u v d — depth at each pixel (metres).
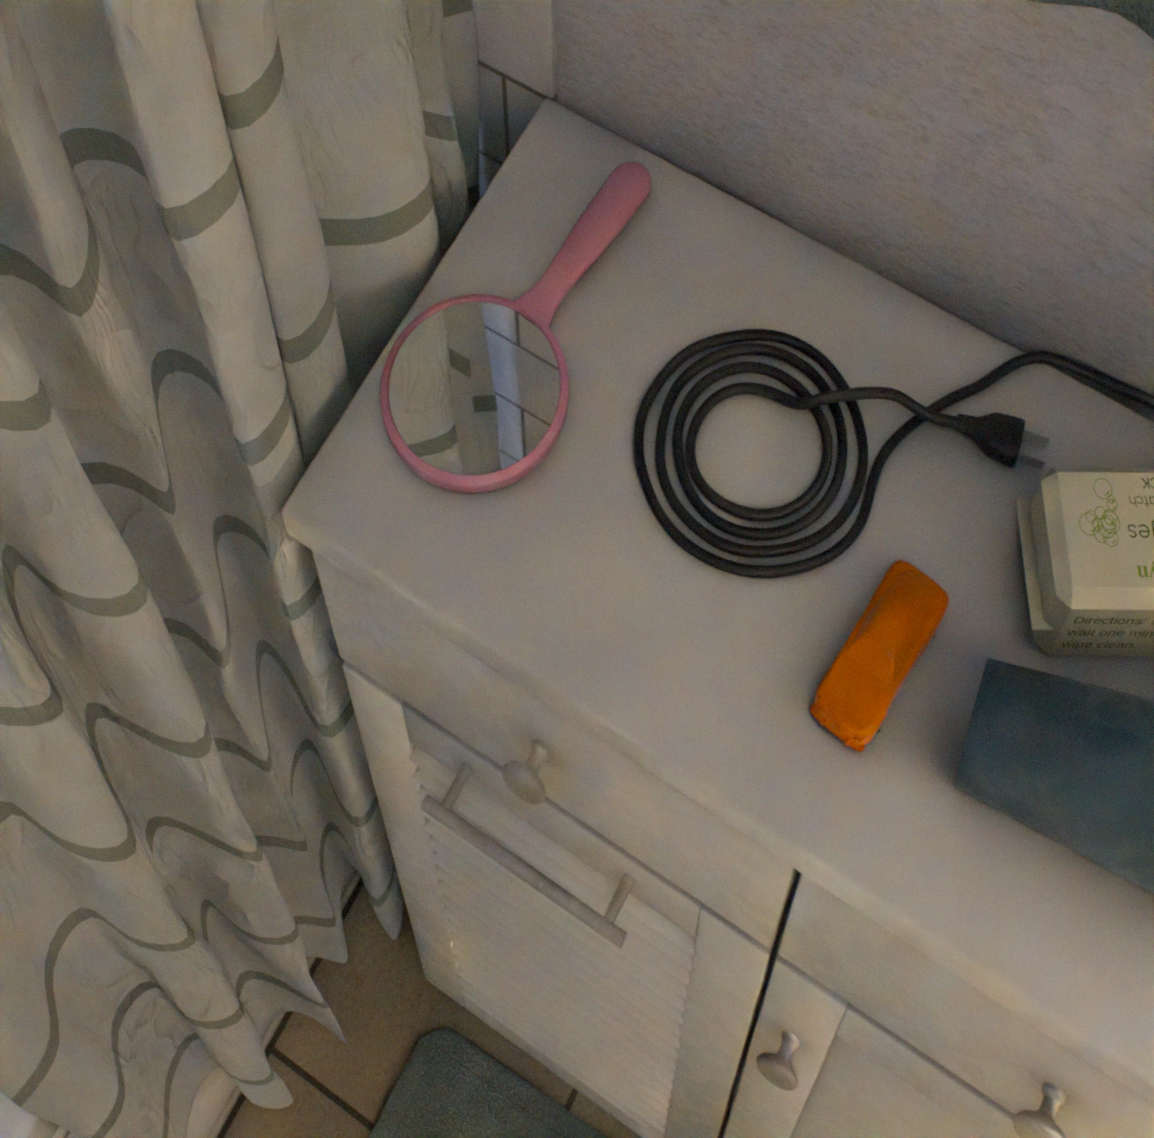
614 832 0.943
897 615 0.801
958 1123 0.969
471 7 0.993
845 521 0.861
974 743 0.753
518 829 1.046
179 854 1.156
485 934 1.280
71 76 0.704
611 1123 1.564
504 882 1.149
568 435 0.892
